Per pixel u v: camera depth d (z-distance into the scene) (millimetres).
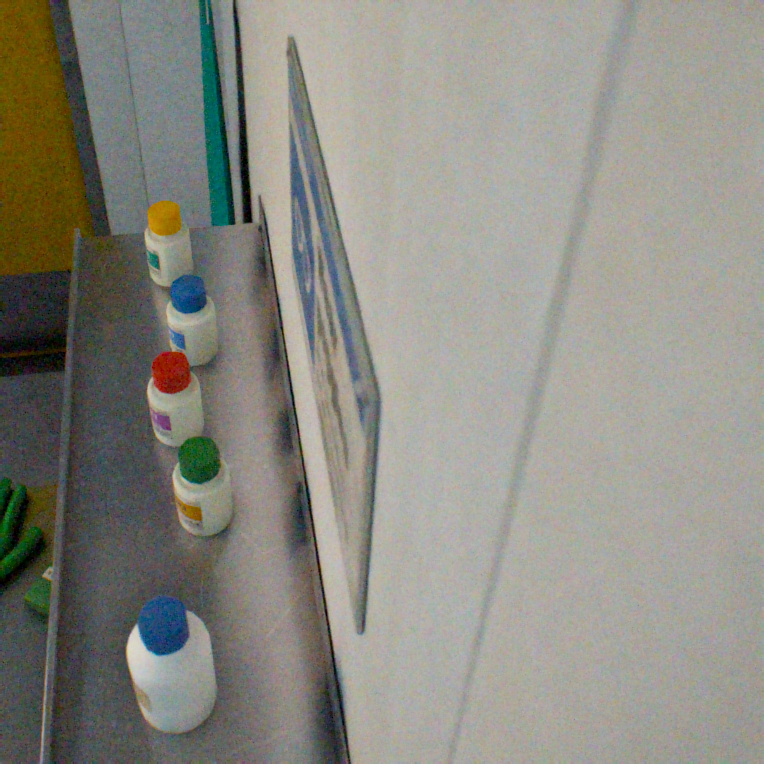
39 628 1316
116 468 926
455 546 295
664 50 135
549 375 195
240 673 782
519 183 203
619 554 168
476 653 289
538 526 212
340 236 492
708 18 123
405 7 295
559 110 177
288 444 944
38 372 2841
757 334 118
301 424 872
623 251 155
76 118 2276
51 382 2813
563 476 193
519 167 202
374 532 468
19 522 1435
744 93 116
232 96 1863
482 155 228
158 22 2143
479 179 232
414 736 405
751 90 115
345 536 555
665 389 144
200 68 2232
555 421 194
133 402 984
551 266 188
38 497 1466
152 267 1088
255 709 761
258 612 820
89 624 813
